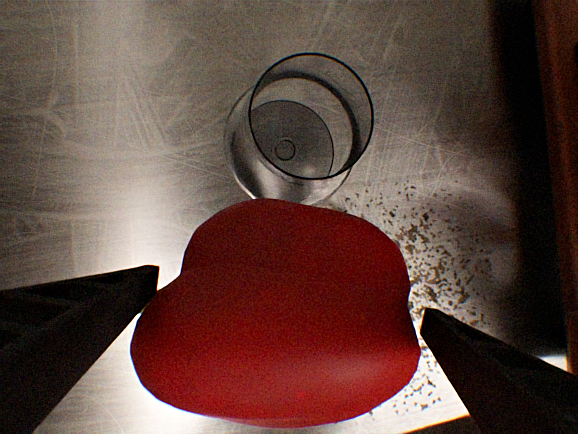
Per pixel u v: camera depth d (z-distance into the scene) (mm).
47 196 230
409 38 258
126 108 235
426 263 263
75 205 232
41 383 63
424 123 261
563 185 246
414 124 260
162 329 93
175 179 240
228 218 112
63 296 88
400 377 106
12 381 55
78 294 90
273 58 246
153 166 238
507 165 270
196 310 94
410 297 263
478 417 81
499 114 268
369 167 256
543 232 275
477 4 264
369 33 254
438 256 265
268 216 110
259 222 108
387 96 257
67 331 69
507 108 269
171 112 238
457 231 266
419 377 265
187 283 101
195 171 241
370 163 257
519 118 270
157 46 236
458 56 263
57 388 68
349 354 96
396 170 259
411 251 261
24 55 226
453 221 266
